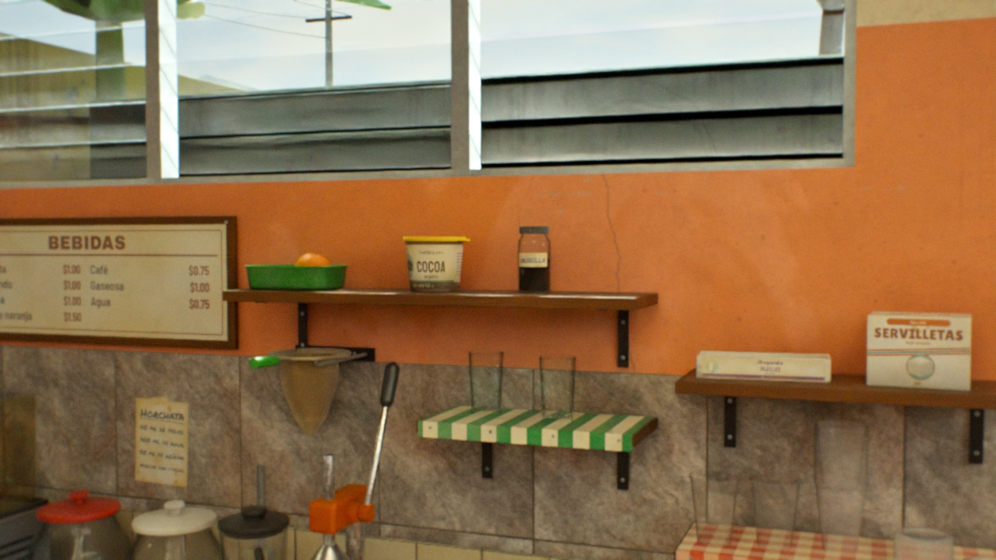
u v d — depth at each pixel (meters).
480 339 2.116
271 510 2.310
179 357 2.380
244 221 2.304
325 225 2.232
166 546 2.394
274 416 2.297
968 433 1.801
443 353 2.146
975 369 1.793
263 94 4.358
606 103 3.841
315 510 1.880
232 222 2.290
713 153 3.711
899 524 1.847
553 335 2.060
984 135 1.773
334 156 4.251
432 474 2.166
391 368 1.997
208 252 2.315
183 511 2.240
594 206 2.020
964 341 1.650
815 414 1.890
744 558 1.742
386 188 2.177
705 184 1.943
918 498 1.834
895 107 1.821
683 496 1.982
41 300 2.489
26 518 2.369
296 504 2.286
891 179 1.828
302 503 2.281
